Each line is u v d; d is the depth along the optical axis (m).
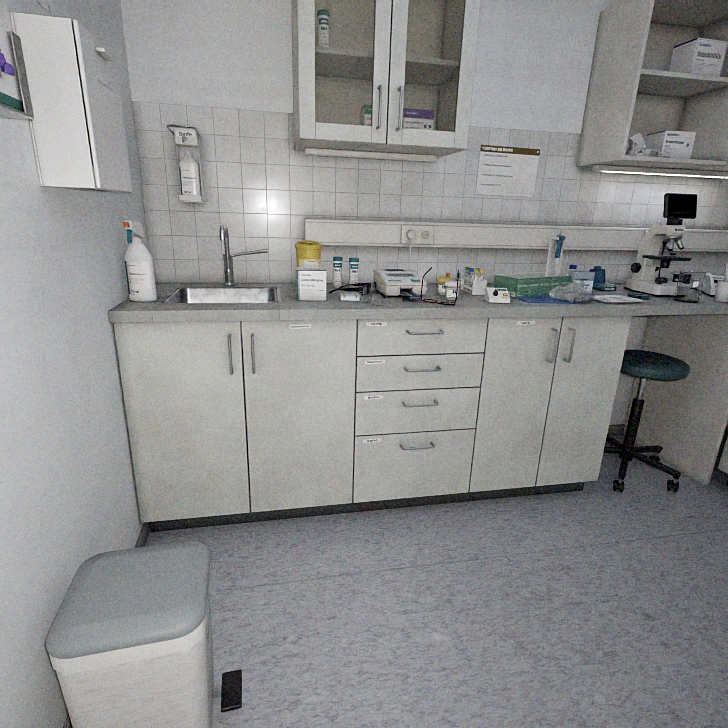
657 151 2.035
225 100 1.880
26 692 0.935
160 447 1.649
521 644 1.400
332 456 1.795
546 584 1.632
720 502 2.149
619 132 1.962
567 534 1.894
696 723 1.199
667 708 1.233
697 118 2.185
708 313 1.911
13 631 0.895
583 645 1.404
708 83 1.999
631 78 1.891
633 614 1.521
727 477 2.363
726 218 2.492
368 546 1.789
